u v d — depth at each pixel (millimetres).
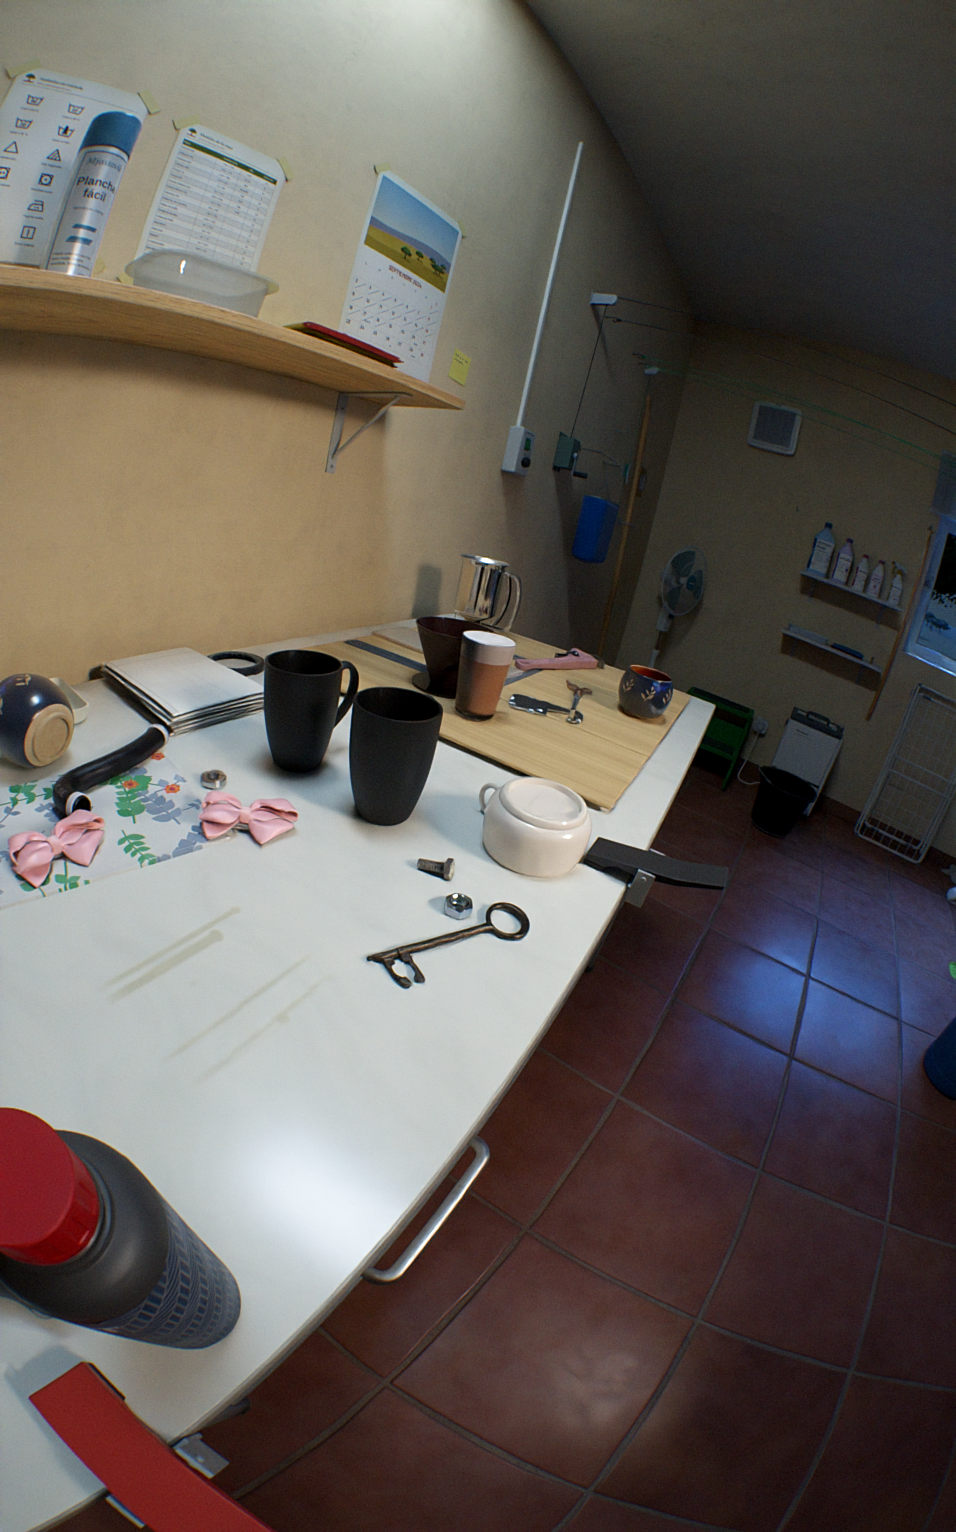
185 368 603
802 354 2306
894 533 2311
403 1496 224
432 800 572
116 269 432
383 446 1030
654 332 2070
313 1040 286
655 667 3384
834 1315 506
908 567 2309
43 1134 68
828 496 2487
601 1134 994
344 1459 279
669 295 2066
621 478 2366
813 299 1806
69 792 390
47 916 300
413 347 962
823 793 2883
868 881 2198
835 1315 505
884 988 1505
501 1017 332
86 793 432
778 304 2013
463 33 504
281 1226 177
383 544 1163
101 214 300
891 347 1877
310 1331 424
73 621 626
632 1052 1226
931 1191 739
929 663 2350
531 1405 416
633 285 1696
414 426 1081
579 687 1015
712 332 2570
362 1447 308
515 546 1710
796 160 902
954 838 2395
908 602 2355
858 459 2319
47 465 501
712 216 1454
